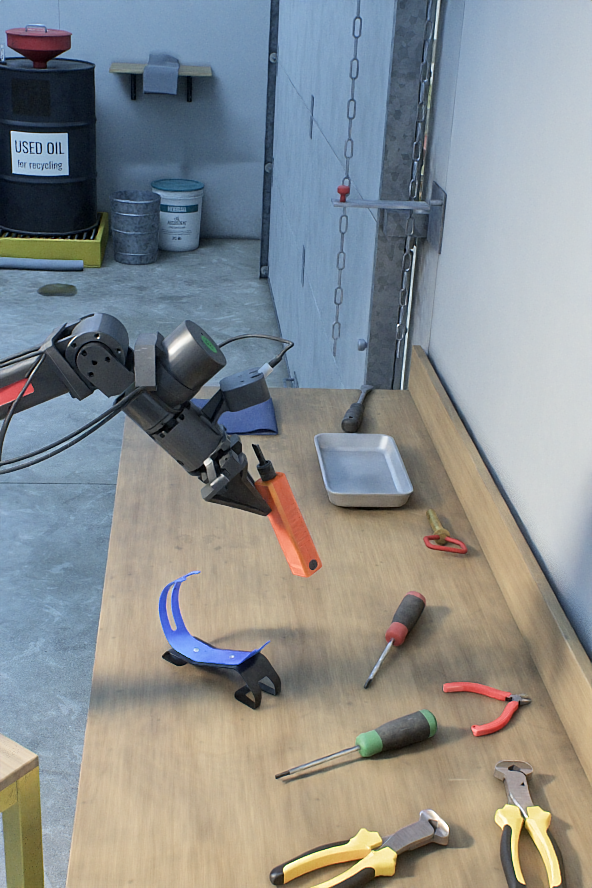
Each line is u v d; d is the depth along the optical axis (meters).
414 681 1.522
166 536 1.843
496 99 1.929
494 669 1.556
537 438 1.681
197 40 6.675
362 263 2.983
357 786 1.331
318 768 1.356
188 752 1.371
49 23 6.578
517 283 1.793
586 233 1.488
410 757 1.382
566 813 1.308
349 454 2.132
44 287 6.062
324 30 3.880
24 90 6.103
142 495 1.968
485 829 1.278
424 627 1.640
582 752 1.380
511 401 1.816
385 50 2.681
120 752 1.365
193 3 6.593
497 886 1.203
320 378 3.858
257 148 6.949
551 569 1.609
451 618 1.665
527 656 1.587
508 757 1.391
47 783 2.636
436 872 1.216
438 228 2.328
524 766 1.349
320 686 1.502
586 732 1.367
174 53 6.694
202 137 6.899
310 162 4.259
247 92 6.813
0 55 6.627
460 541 1.846
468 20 2.128
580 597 1.491
